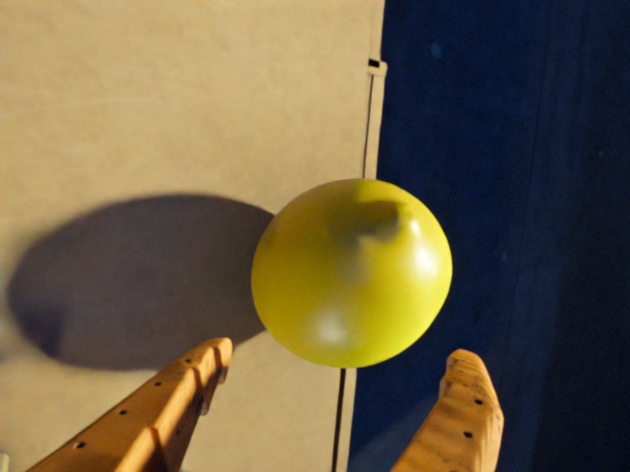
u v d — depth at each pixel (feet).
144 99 0.459
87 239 0.450
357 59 0.587
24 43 0.398
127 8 0.438
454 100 3.364
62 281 0.443
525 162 3.926
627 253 5.223
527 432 4.613
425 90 3.199
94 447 0.251
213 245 0.521
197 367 0.330
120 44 0.439
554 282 4.454
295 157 0.560
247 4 0.500
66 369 0.456
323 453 0.653
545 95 3.947
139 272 0.481
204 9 0.476
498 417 0.271
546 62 3.891
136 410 0.283
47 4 0.402
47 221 0.429
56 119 0.420
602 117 4.506
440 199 3.433
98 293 0.462
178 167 0.487
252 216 0.541
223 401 0.556
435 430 0.257
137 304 0.485
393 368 3.431
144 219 0.476
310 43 0.548
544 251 4.280
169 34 0.462
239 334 0.554
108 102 0.442
